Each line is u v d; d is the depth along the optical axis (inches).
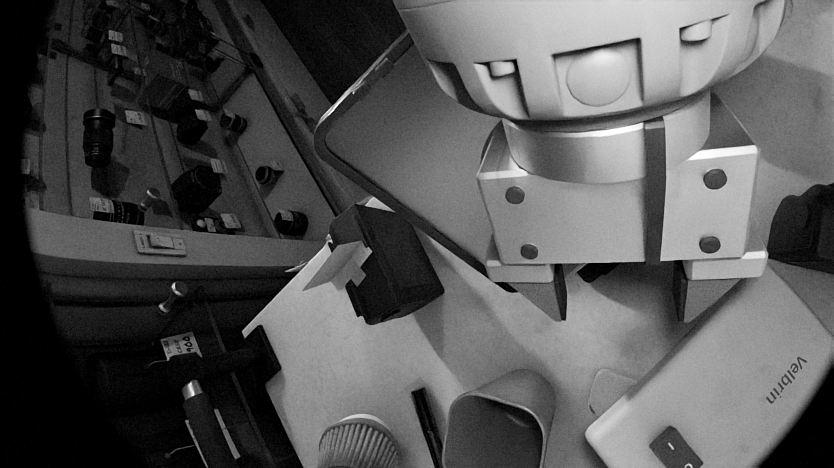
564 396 11.46
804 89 10.58
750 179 3.73
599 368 11.27
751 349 7.24
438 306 13.85
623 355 11.09
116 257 18.57
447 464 8.79
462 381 12.85
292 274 31.50
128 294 21.05
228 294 28.14
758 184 10.64
